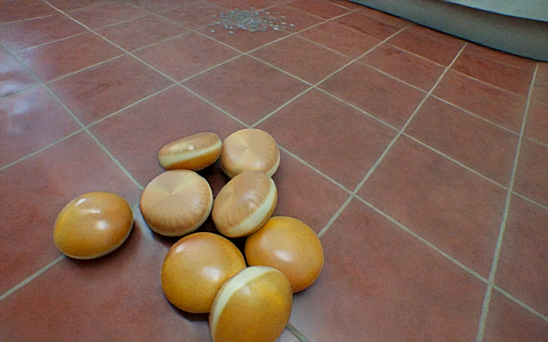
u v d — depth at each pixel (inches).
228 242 11.42
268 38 29.02
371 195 15.47
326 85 23.19
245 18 32.32
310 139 18.31
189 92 21.05
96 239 10.92
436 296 11.71
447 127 20.63
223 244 11.13
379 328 10.71
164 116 18.91
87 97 19.94
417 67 27.53
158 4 34.97
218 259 10.52
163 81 21.93
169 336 10.05
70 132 17.25
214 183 15.29
